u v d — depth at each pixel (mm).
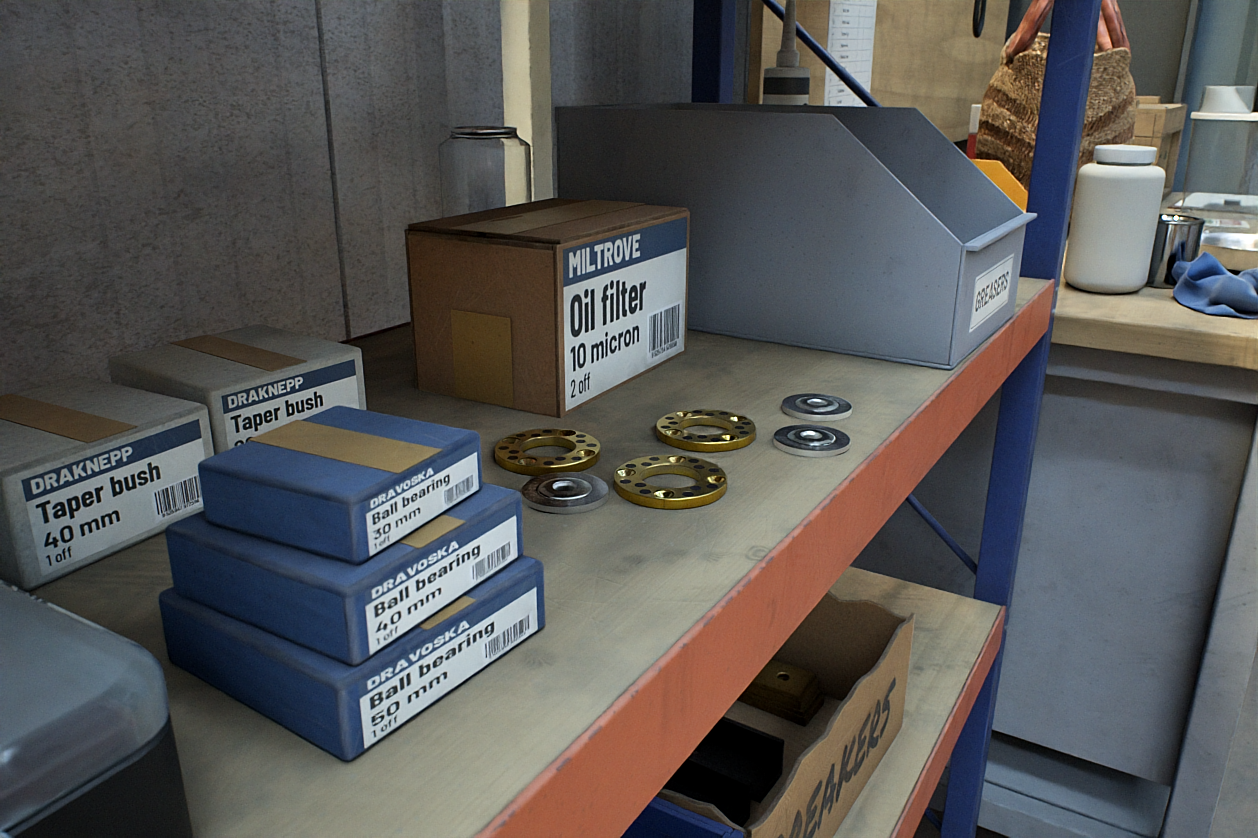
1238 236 1415
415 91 1096
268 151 944
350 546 307
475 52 1168
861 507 548
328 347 569
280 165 960
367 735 310
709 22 1168
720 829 595
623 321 667
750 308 795
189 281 897
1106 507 1232
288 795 294
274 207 962
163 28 833
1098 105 1490
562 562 435
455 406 639
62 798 226
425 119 1117
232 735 320
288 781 300
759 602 433
